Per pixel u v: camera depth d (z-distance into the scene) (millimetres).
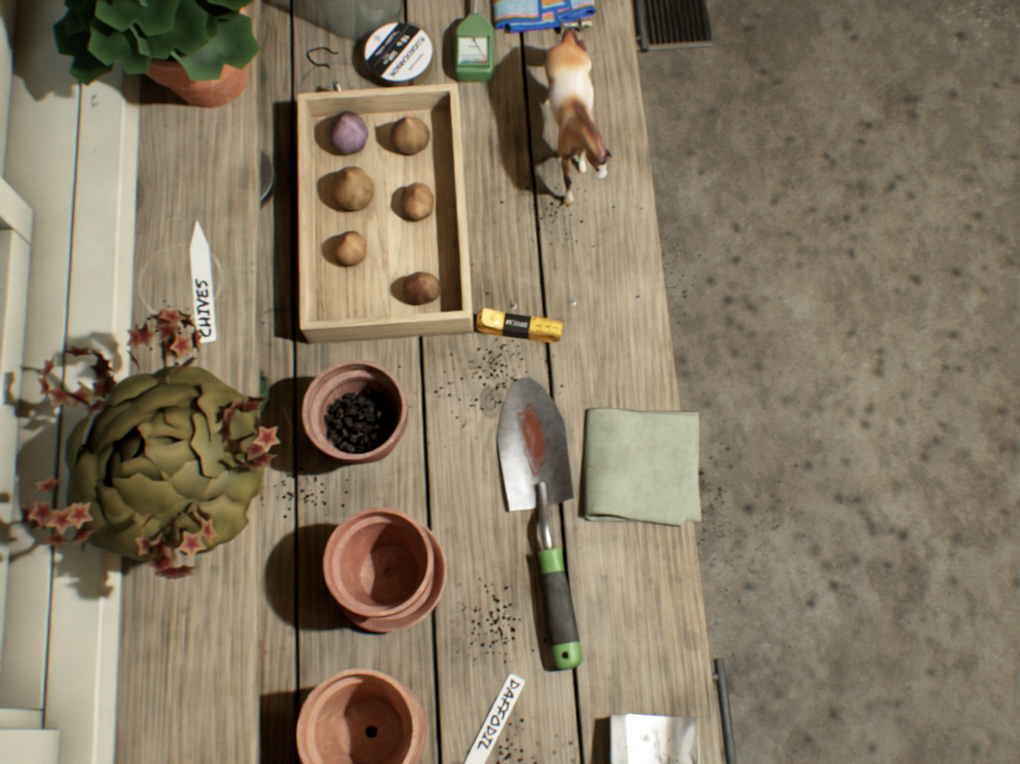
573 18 1392
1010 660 2033
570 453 1229
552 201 1324
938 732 1994
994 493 2128
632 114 1360
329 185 1321
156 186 1108
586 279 1293
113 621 931
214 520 868
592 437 1222
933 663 2031
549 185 1330
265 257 1303
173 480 863
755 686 2020
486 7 1408
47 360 893
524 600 1180
